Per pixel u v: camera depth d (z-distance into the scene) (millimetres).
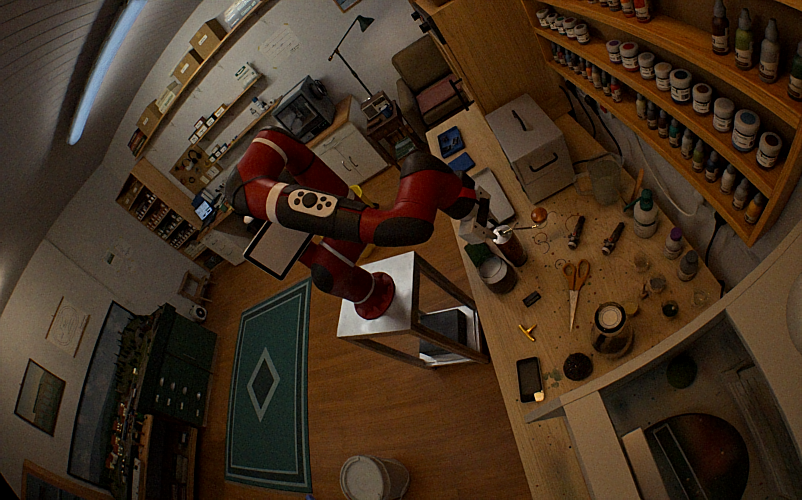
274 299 2785
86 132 1677
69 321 1523
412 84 3008
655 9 392
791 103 174
